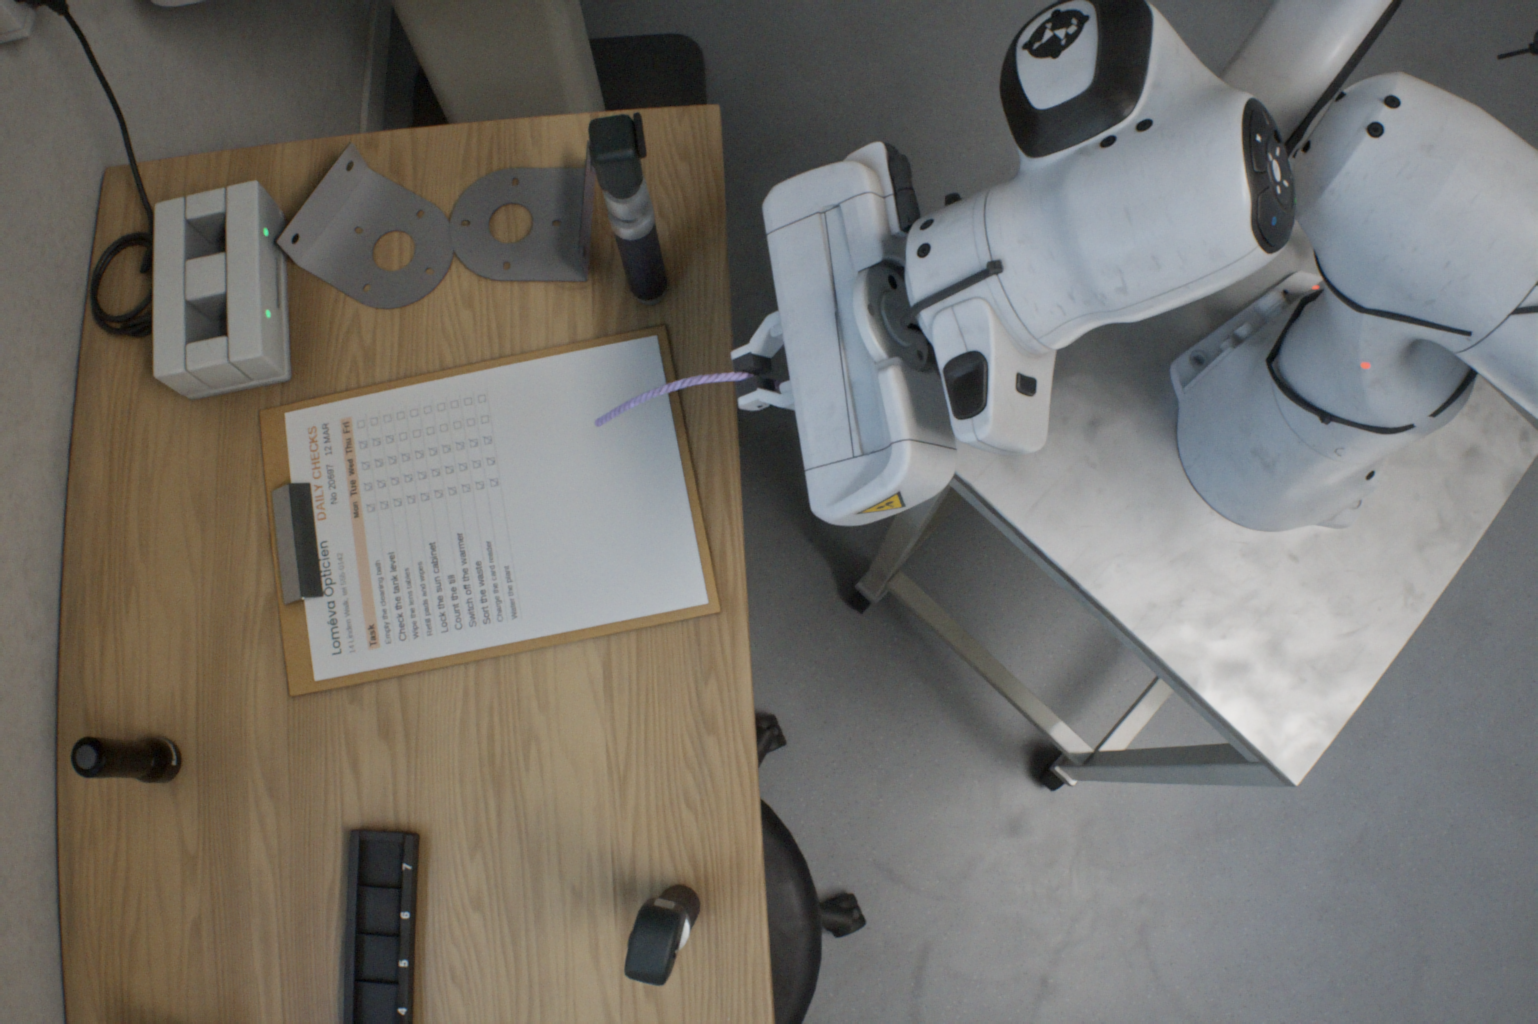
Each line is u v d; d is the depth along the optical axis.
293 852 0.784
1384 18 0.569
